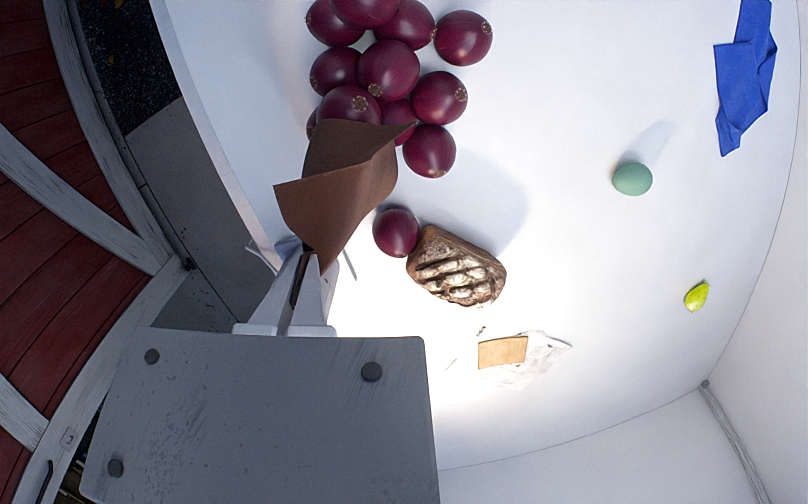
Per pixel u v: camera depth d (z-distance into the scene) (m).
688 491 0.694
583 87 0.422
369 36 0.384
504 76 0.417
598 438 1.048
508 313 0.659
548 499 0.918
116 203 1.108
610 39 0.378
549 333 0.702
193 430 0.070
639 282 0.635
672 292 0.662
